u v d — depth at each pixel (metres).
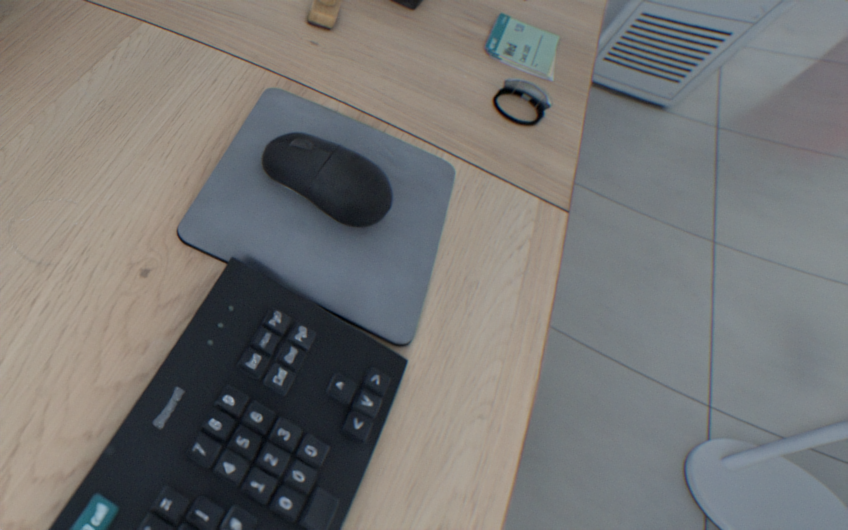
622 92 1.834
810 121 1.754
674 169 1.639
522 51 0.643
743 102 1.813
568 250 1.462
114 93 0.579
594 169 1.633
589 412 1.216
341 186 0.468
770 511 1.077
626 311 1.360
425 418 0.404
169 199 0.507
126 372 0.425
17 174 0.522
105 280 0.464
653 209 1.548
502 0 0.712
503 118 0.579
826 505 1.085
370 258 0.472
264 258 0.470
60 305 0.453
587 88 0.614
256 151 0.533
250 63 0.611
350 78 0.603
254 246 0.476
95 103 0.571
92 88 0.583
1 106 0.569
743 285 1.403
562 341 1.314
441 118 0.574
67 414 0.409
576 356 1.292
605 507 1.105
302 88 0.591
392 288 0.456
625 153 1.675
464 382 0.418
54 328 0.443
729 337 1.319
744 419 1.204
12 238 0.485
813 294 1.387
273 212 0.495
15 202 0.505
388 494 0.377
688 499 1.110
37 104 0.570
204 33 0.638
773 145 1.695
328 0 0.644
